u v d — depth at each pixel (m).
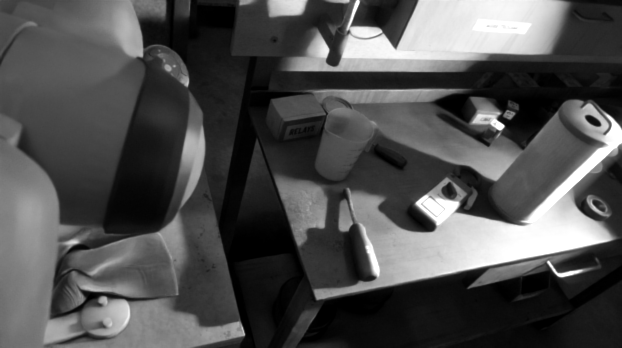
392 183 0.940
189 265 0.777
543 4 0.884
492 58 1.125
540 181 0.867
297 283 1.357
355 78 2.680
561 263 1.044
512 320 1.584
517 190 0.908
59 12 0.284
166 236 0.801
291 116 0.904
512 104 1.153
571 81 2.161
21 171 0.176
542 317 1.634
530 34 0.940
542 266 1.014
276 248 1.793
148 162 0.242
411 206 0.881
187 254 0.789
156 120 0.245
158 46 0.624
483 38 0.906
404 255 0.827
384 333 1.433
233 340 0.722
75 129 0.227
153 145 0.242
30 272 0.175
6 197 0.165
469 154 1.065
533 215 0.931
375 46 0.977
